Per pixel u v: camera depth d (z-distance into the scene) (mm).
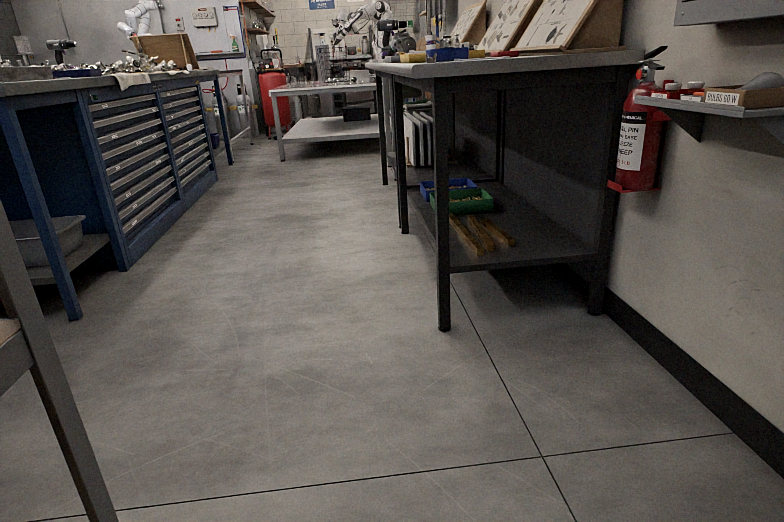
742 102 928
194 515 1112
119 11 6348
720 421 1289
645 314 1591
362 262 2443
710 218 1265
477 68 1434
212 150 4363
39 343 587
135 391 1560
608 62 1467
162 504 1147
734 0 1001
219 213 3425
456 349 1674
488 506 1089
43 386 631
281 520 1087
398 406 1418
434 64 1418
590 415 1338
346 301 2057
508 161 2626
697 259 1327
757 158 1105
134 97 2838
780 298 1079
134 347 1812
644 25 1459
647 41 1452
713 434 1248
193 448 1310
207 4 6499
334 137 5069
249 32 7066
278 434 1340
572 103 1846
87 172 2358
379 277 2264
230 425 1385
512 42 2078
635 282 1630
